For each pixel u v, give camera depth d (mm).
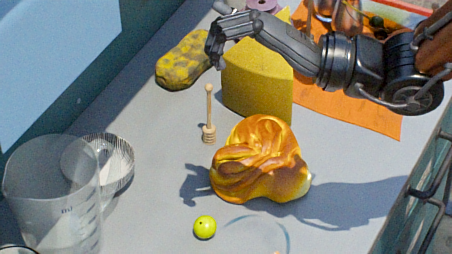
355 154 1439
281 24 1046
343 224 1343
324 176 1408
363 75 1039
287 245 1317
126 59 1585
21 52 996
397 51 1056
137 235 1333
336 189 1390
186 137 1470
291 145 1392
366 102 1519
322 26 1658
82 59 1111
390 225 1465
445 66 1012
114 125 1491
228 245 1319
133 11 1555
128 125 1490
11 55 982
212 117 1501
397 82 1035
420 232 1775
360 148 1448
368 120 1489
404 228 1594
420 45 1016
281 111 1453
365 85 1050
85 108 1514
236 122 1492
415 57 1026
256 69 1419
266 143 1389
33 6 990
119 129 1484
